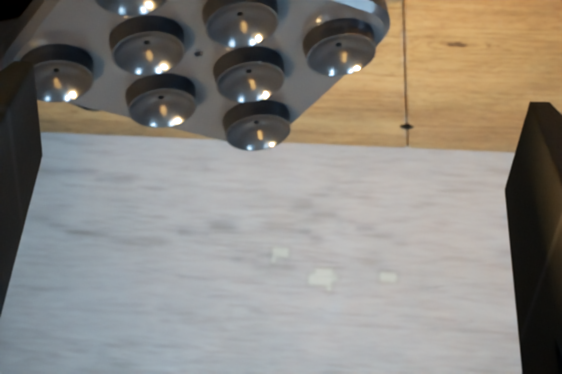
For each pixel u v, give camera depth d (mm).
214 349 839
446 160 852
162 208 863
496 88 711
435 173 850
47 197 872
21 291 859
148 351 843
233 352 837
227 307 844
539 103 103
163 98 377
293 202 855
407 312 832
